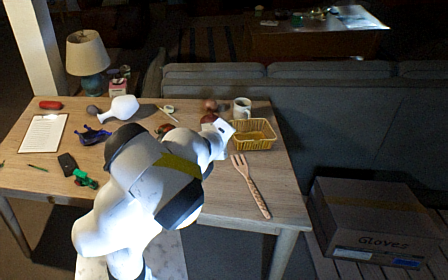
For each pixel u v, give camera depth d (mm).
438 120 1491
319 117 1647
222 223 1197
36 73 1967
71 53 1920
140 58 3735
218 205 1153
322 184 1612
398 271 1466
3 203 1565
